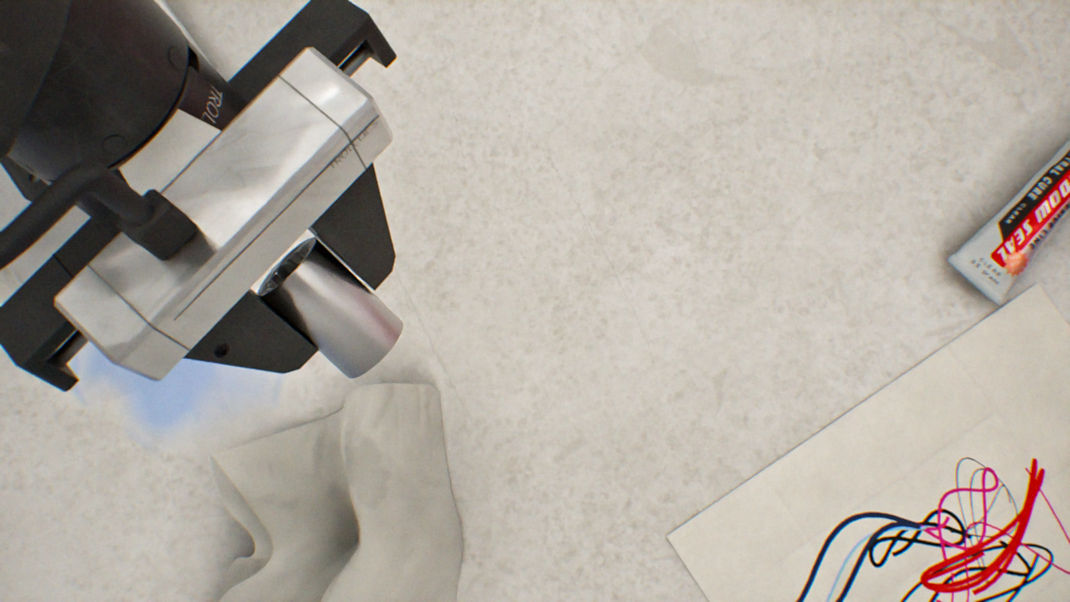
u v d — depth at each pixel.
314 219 0.278
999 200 0.564
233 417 0.547
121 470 0.543
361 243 0.382
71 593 0.534
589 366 0.551
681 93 0.574
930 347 0.552
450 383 0.550
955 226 0.562
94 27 0.256
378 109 0.268
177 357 0.270
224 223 0.256
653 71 0.576
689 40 0.579
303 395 0.549
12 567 0.536
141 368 0.260
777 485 0.540
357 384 0.550
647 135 0.570
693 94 0.574
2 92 0.245
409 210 0.564
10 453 0.545
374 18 0.581
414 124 0.572
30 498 0.541
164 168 0.270
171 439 0.546
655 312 0.555
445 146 0.570
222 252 0.255
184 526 0.539
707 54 0.577
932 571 0.534
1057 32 0.579
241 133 0.262
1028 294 0.555
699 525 0.537
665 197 0.565
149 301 0.252
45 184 0.551
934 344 0.552
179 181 0.260
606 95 0.574
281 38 0.339
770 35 0.579
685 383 0.549
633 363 0.551
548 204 0.565
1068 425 0.545
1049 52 0.577
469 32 0.580
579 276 0.558
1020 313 0.554
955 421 0.545
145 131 0.278
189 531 0.538
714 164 0.568
